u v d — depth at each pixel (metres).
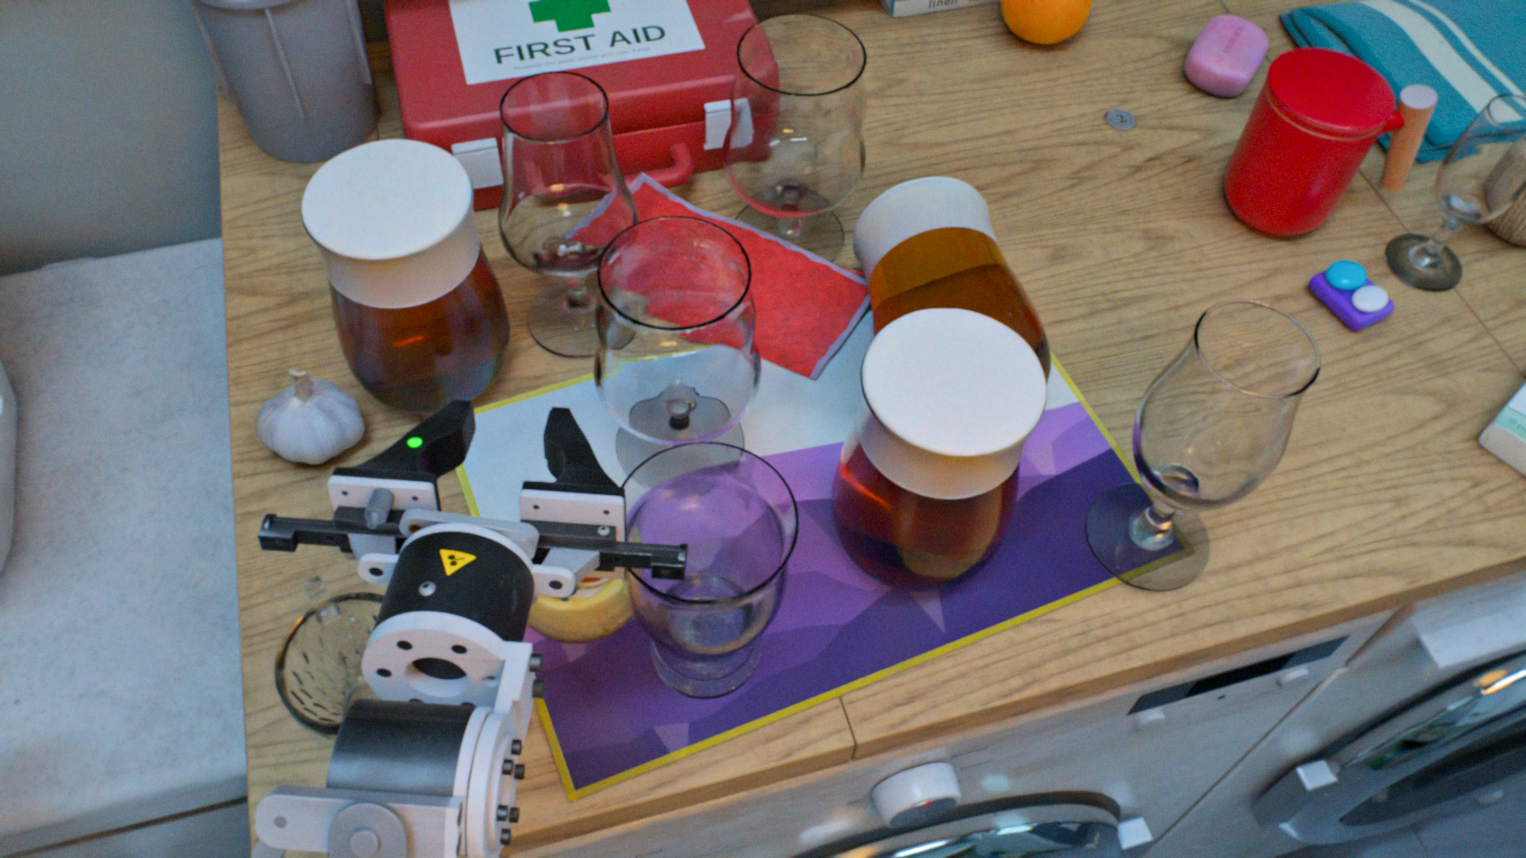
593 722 0.653
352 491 0.492
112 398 0.936
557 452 0.536
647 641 0.683
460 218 0.655
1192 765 0.997
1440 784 1.340
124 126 1.064
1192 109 0.978
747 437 0.767
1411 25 1.022
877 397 0.592
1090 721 0.787
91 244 1.155
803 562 0.717
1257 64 0.982
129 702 0.794
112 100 1.040
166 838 0.833
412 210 0.653
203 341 0.973
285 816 0.376
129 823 0.788
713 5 0.892
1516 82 0.984
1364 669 0.908
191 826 0.829
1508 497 0.767
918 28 1.024
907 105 0.965
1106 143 0.949
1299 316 0.851
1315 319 0.850
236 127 0.918
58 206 1.110
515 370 0.793
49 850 0.798
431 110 0.811
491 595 0.452
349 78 0.863
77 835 0.781
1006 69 0.997
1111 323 0.839
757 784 0.662
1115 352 0.824
